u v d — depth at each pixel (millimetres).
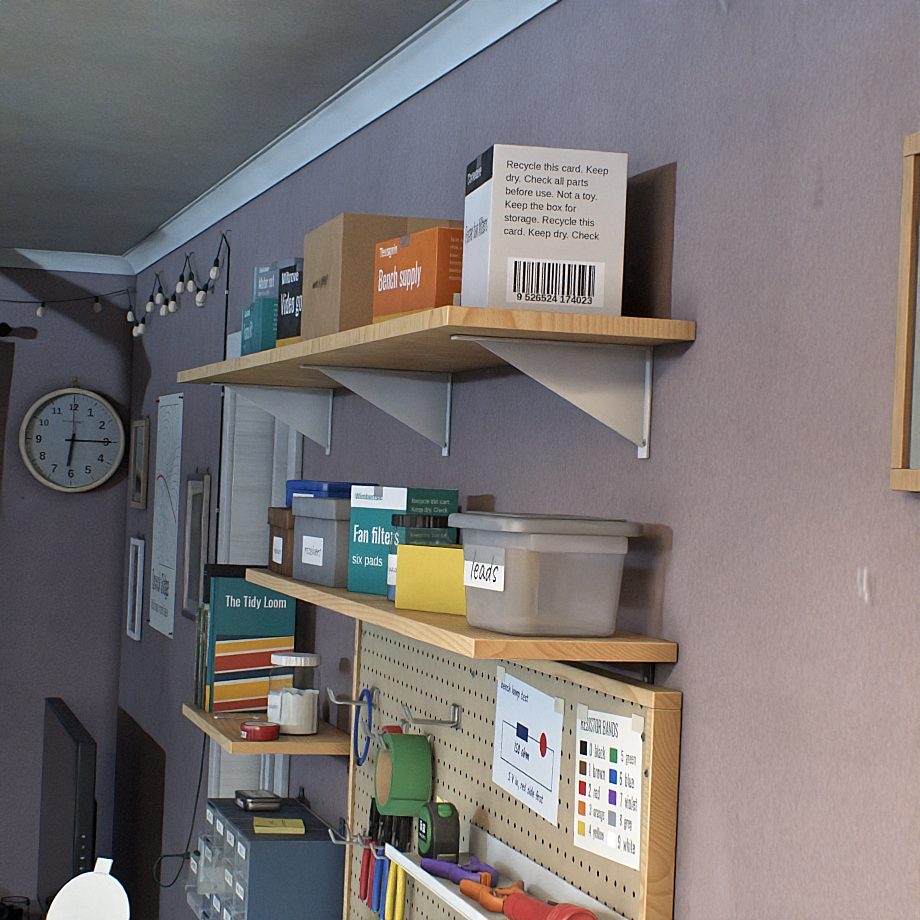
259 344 2995
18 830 6124
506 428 2549
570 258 2010
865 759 1609
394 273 2293
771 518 1794
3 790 6112
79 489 6122
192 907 4385
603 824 2091
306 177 3804
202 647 3548
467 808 2555
